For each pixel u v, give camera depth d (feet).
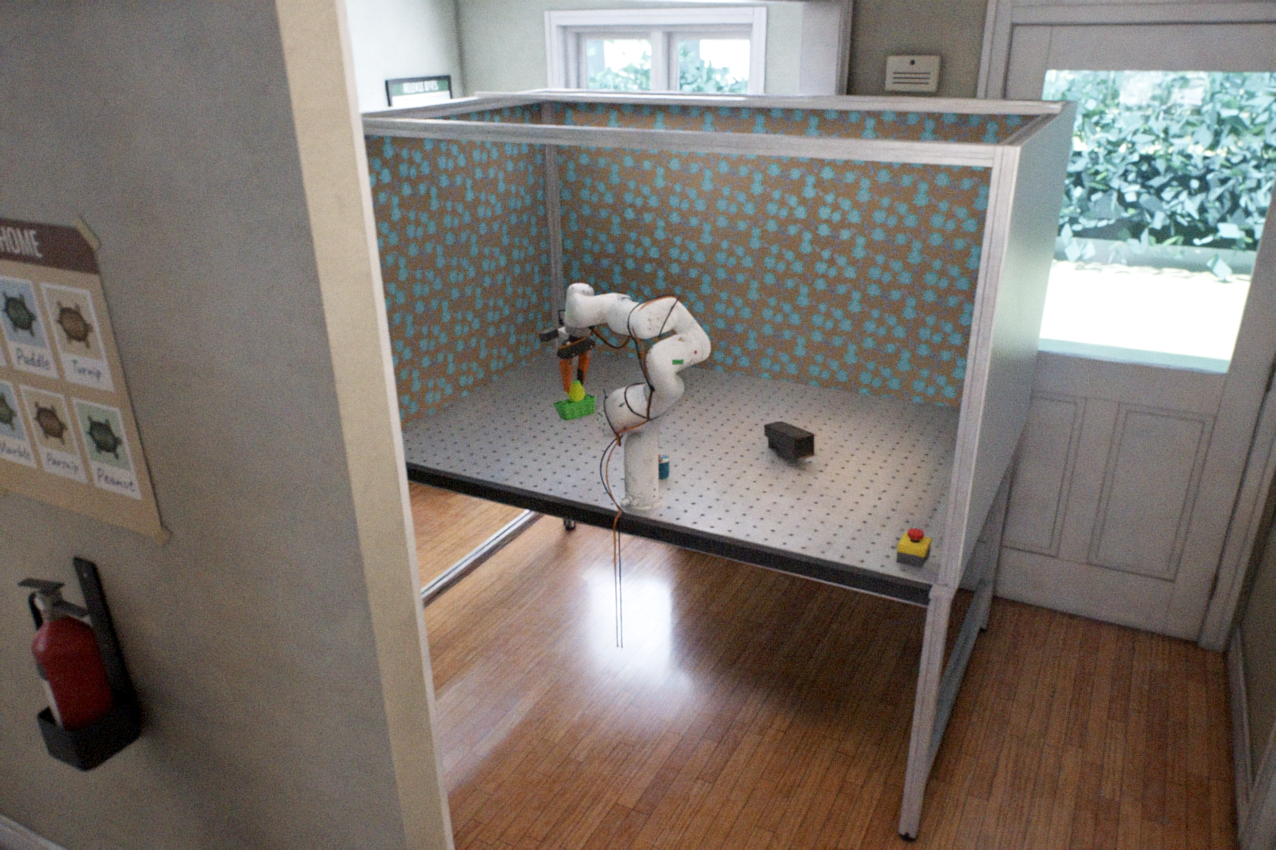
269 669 5.778
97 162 4.778
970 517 7.477
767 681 10.895
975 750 9.825
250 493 5.215
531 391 11.670
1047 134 7.431
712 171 11.278
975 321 6.709
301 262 4.394
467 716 10.419
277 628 5.578
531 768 9.681
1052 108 8.148
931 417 10.746
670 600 12.440
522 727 10.245
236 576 5.571
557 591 12.673
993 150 6.251
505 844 8.792
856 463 9.672
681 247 11.828
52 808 8.088
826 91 10.600
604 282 12.524
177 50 4.257
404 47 16.527
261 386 4.844
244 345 4.787
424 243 10.407
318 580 5.228
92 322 5.278
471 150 10.829
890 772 9.557
